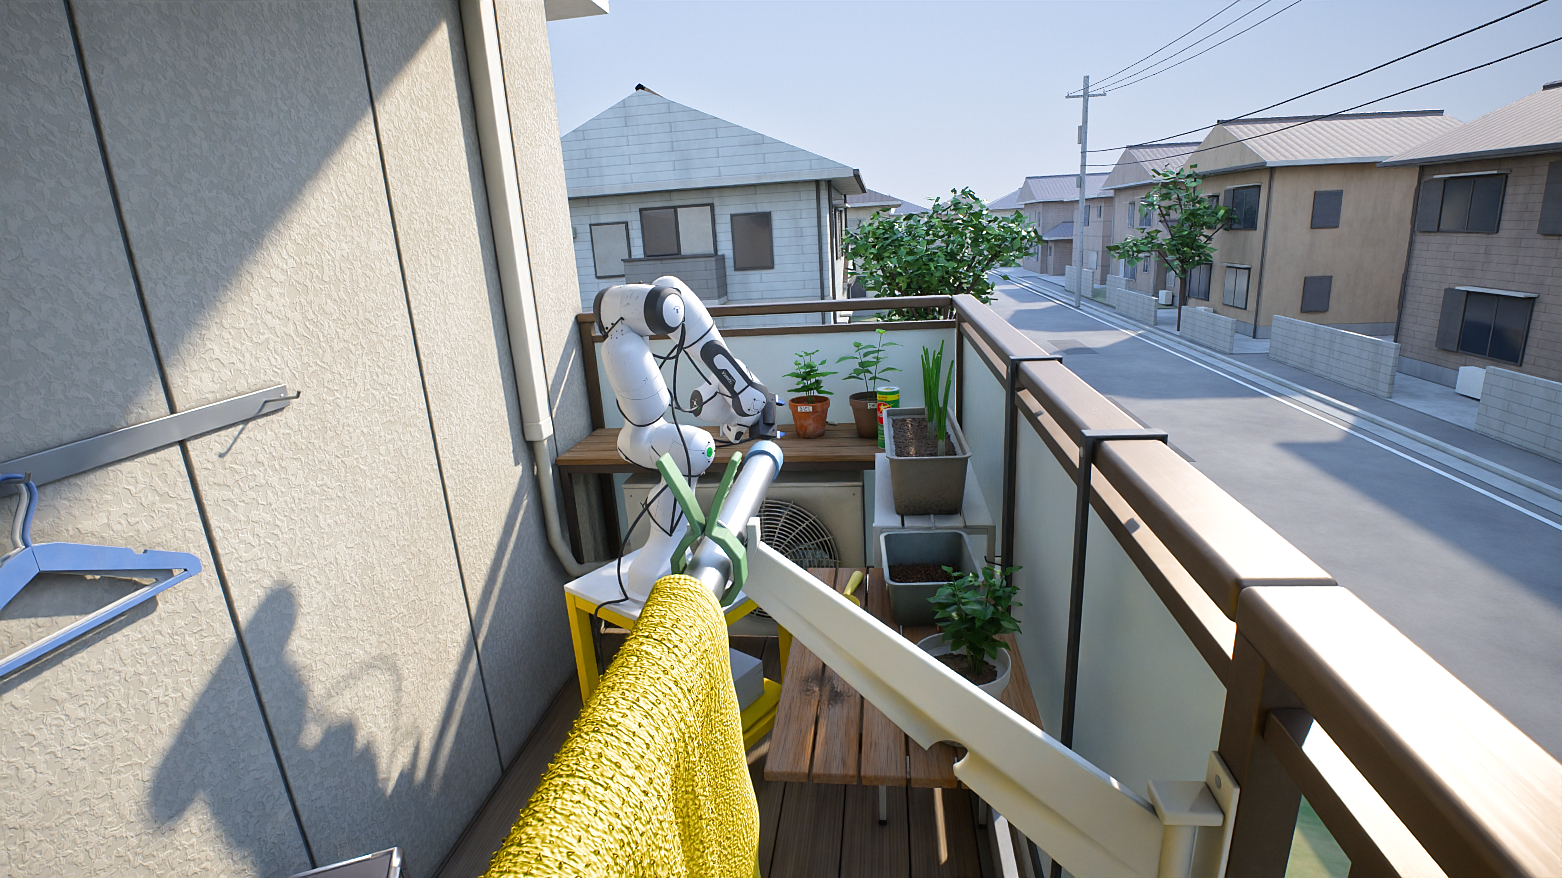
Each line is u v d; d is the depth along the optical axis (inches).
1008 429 48.48
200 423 42.31
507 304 78.37
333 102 53.83
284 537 48.83
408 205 62.74
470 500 71.63
